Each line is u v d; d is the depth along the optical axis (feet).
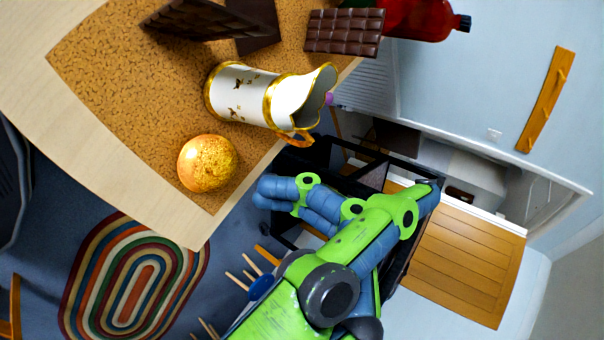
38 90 0.316
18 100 0.269
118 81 0.514
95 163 0.531
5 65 0.199
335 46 0.957
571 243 3.496
